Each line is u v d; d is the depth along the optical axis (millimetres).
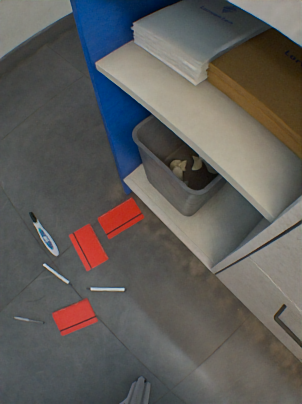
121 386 828
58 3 1186
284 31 131
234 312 905
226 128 401
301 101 369
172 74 436
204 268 957
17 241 996
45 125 1156
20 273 957
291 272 397
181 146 941
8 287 939
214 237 850
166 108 414
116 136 695
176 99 419
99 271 960
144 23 416
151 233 999
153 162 698
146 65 444
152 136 761
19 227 1013
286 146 391
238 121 405
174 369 847
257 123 404
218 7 437
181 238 851
